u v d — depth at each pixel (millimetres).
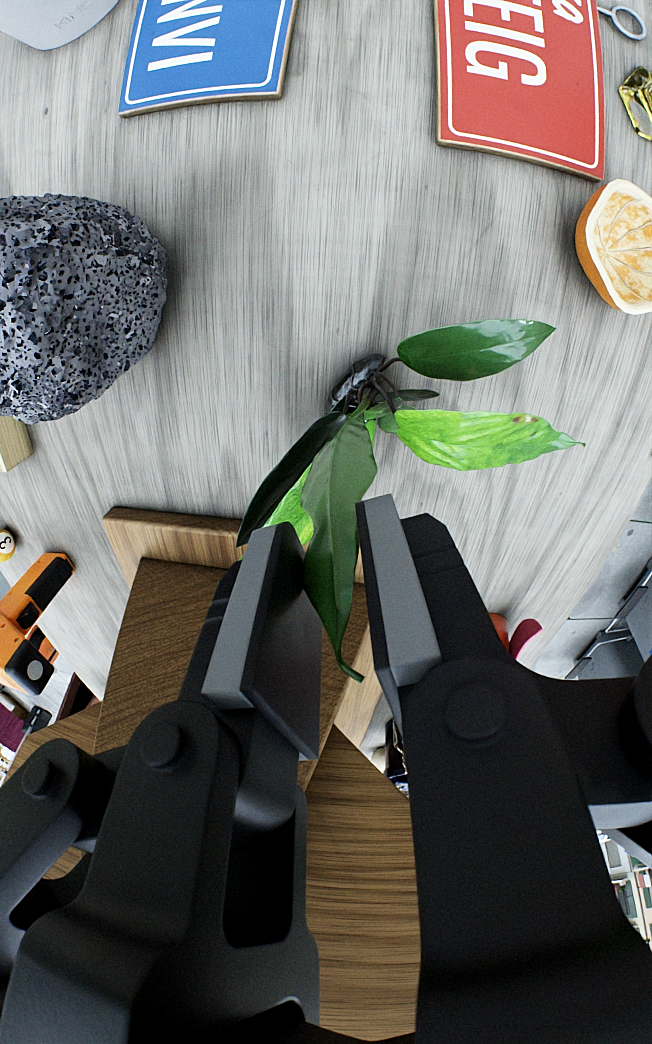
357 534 64
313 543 68
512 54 69
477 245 142
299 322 176
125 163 120
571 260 137
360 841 138
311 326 177
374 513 55
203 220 144
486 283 153
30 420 134
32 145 102
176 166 125
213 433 220
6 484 261
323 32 76
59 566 292
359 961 83
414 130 110
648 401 173
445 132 104
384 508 56
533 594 281
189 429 219
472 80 83
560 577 268
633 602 1138
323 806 155
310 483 93
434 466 220
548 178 113
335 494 77
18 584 264
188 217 143
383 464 223
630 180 100
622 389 173
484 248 143
